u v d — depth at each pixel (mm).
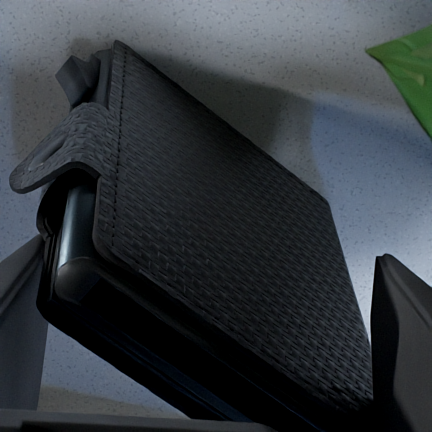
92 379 304
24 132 277
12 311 177
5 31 267
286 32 270
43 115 275
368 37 271
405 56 108
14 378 182
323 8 268
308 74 274
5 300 175
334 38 271
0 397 173
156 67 272
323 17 269
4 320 172
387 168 284
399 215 289
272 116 278
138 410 308
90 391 305
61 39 268
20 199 283
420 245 293
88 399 306
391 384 195
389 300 199
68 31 268
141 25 268
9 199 283
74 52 270
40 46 269
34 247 202
